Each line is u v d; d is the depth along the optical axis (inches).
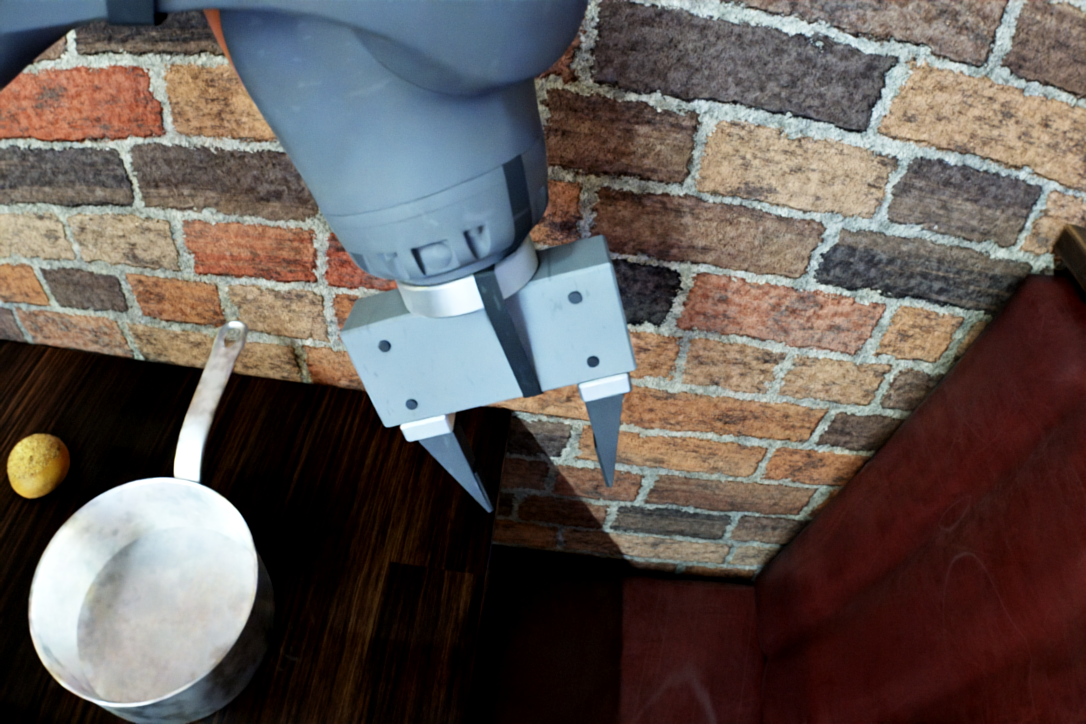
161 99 18.66
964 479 20.86
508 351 12.12
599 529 35.35
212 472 24.54
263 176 20.78
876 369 25.03
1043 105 16.26
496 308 11.32
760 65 16.93
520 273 11.55
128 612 19.95
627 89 17.90
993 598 17.86
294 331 26.14
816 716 25.59
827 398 26.49
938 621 20.12
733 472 30.69
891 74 16.53
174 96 18.59
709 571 38.14
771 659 31.38
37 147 19.93
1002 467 19.42
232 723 18.30
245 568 21.79
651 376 26.40
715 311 23.66
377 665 20.35
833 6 15.40
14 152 20.07
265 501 24.00
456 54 7.20
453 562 23.25
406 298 11.76
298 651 20.29
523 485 32.79
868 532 25.71
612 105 18.31
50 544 18.29
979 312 22.35
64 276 24.68
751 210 20.44
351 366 27.41
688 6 15.95
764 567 35.28
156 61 17.66
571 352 12.58
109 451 24.50
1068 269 19.84
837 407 26.84
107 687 18.02
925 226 20.03
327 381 28.25
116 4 5.03
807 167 19.09
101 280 24.73
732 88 17.54
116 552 21.28
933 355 24.18
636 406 27.79
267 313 25.50
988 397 20.18
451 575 22.89
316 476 25.04
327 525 23.66
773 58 16.73
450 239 9.99
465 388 12.97
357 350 12.41
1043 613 15.84
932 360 24.37
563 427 29.19
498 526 35.98
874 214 19.98
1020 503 17.71
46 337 27.74
